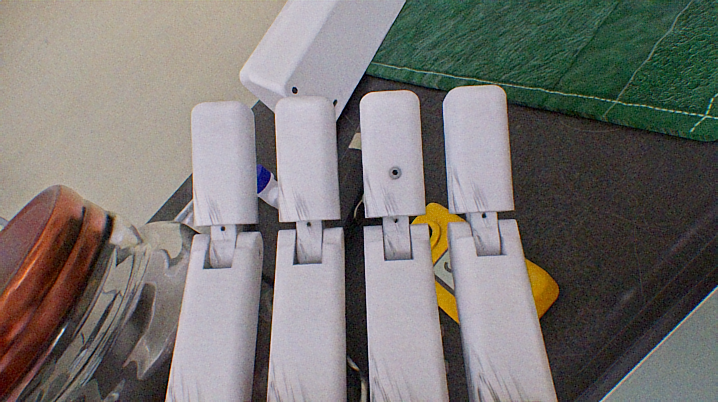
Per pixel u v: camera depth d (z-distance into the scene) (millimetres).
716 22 216
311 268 114
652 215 191
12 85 450
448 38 349
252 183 123
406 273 112
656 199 193
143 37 471
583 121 237
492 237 117
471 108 118
